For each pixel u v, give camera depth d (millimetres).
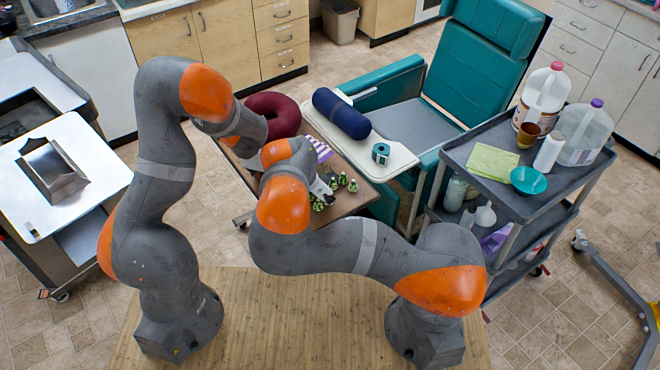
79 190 1419
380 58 3630
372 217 2402
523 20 1868
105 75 2533
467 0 2056
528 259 2191
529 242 1874
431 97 2423
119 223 1036
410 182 2086
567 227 2527
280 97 1926
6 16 2196
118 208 1047
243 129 1303
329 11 3588
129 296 2226
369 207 2396
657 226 2534
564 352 2053
